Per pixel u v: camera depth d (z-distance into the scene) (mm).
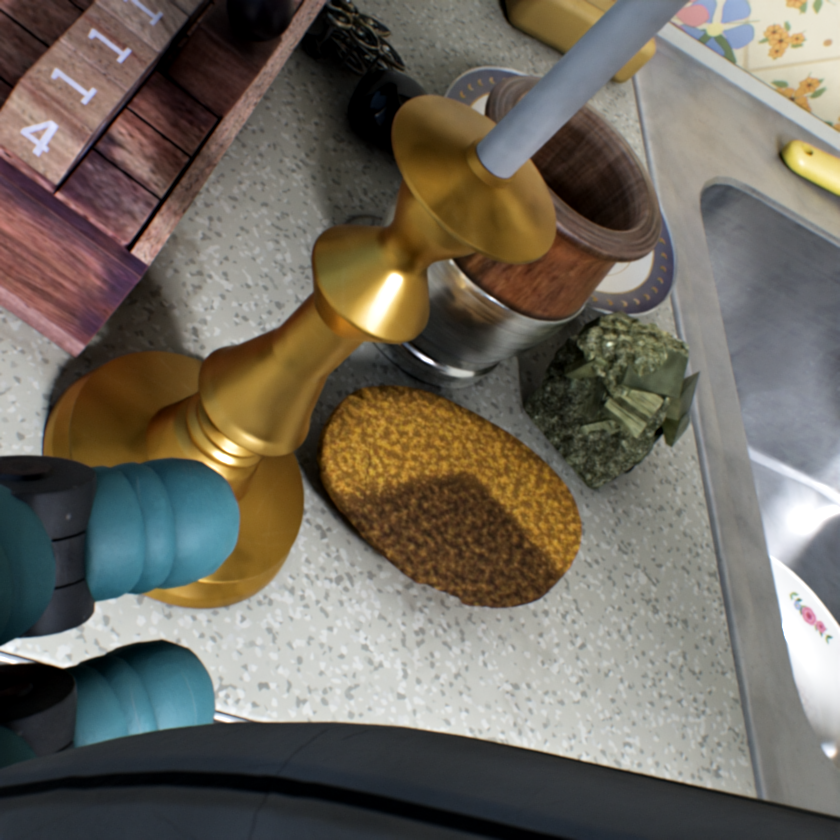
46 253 429
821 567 987
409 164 336
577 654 525
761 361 936
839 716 883
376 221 588
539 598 491
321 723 51
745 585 614
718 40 859
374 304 368
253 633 441
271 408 403
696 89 848
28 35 450
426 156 340
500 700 490
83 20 430
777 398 966
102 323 442
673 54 851
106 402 435
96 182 434
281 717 431
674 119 809
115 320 474
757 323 908
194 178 463
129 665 124
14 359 441
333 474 475
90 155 439
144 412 439
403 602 486
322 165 586
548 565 497
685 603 580
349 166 597
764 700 579
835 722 880
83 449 422
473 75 658
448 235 349
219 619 436
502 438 515
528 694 499
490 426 516
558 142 541
